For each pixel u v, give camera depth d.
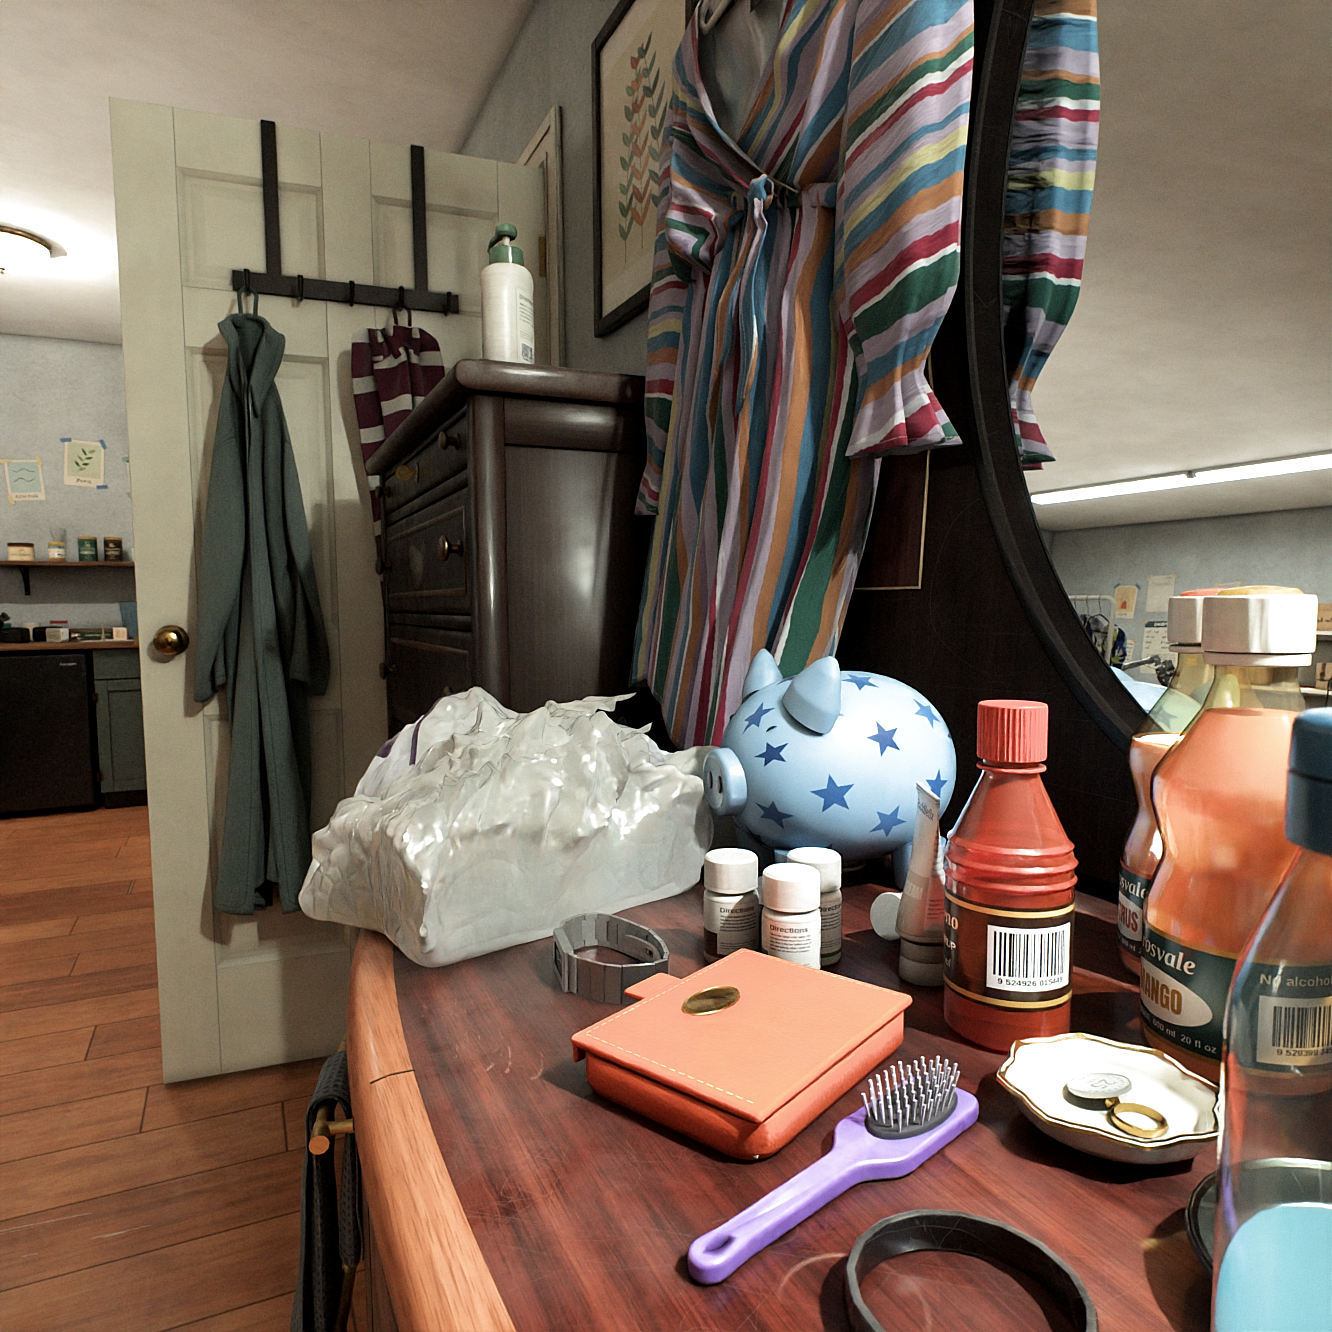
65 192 3.105
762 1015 0.408
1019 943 0.411
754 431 0.906
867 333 0.786
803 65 0.885
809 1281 0.280
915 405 0.756
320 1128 0.573
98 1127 1.811
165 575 1.880
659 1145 0.351
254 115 2.629
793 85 0.898
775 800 0.616
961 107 0.704
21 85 2.468
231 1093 1.933
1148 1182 0.326
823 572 0.855
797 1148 0.348
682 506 1.029
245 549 1.819
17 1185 1.631
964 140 0.703
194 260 1.865
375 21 2.211
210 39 2.275
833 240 0.866
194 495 1.891
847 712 0.621
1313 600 0.379
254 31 2.245
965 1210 0.312
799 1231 0.302
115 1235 1.499
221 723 1.947
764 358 0.899
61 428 4.828
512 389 1.102
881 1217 0.309
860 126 0.783
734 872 0.515
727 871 0.515
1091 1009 0.464
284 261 1.920
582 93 1.891
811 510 0.874
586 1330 0.262
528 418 1.125
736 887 0.515
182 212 1.848
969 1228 0.290
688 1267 0.281
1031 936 0.410
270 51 2.326
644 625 1.113
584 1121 0.368
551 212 2.059
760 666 0.693
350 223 1.958
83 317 4.440
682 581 1.037
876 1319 0.265
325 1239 0.616
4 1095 1.933
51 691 4.483
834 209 0.869
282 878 1.829
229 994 1.984
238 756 1.825
